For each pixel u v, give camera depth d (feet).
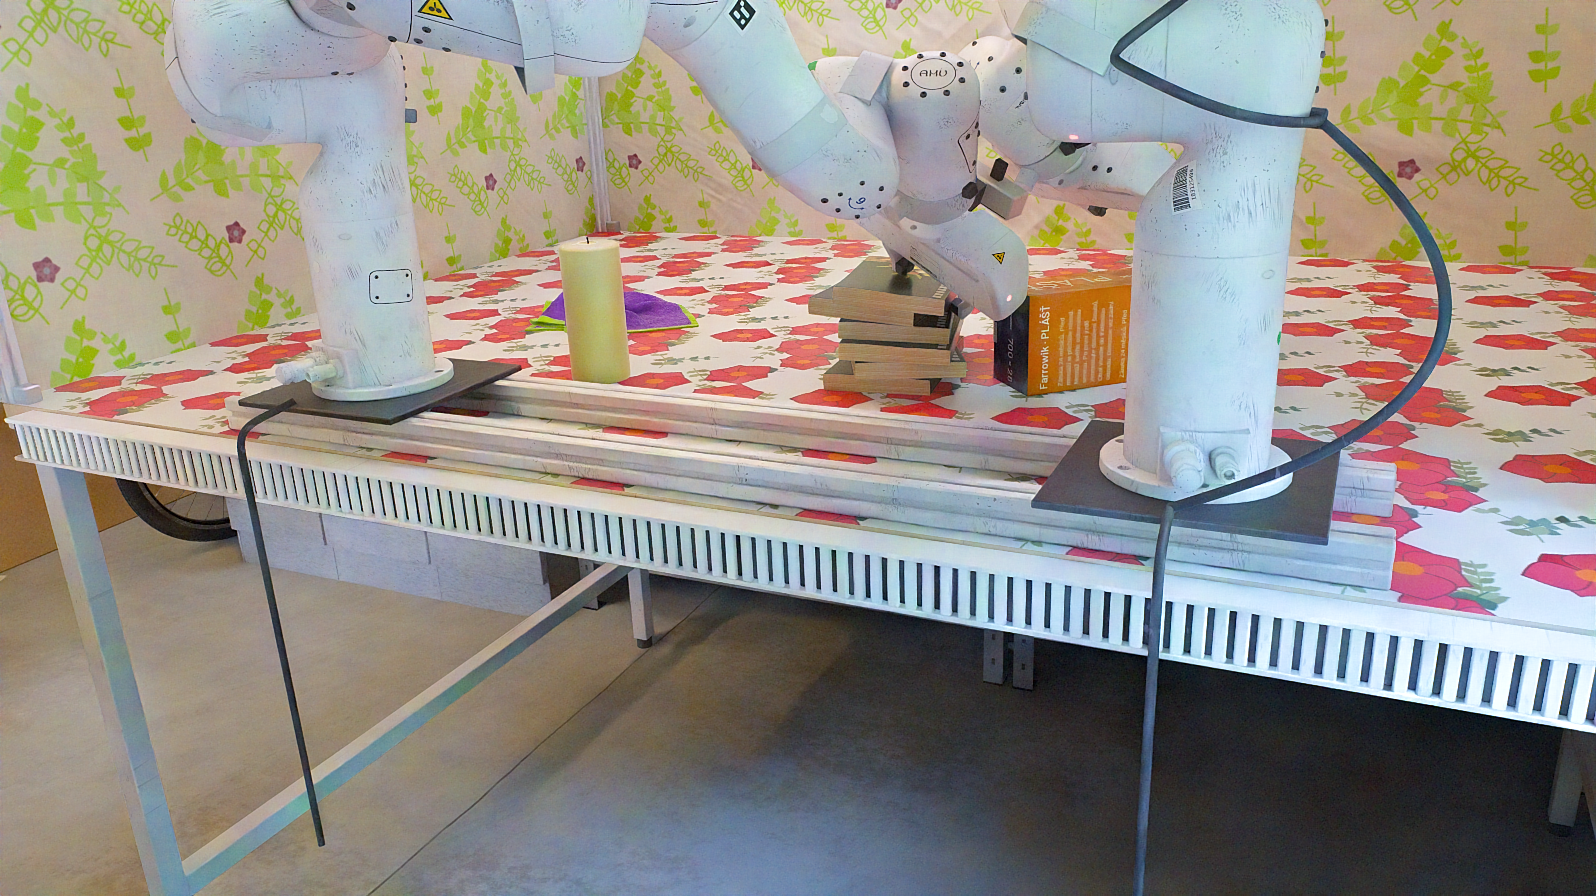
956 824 6.044
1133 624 2.473
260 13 2.865
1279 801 6.117
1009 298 3.505
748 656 7.743
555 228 6.733
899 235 3.676
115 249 4.389
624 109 6.828
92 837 6.220
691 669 7.614
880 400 3.708
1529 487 2.849
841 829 6.042
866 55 3.180
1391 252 5.403
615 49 2.511
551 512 3.065
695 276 5.693
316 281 3.475
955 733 6.814
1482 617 2.273
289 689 3.546
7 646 8.279
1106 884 5.584
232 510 9.254
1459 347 4.017
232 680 7.711
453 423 3.324
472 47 2.540
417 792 6.481
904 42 6.033
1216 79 2.293
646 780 6.503
